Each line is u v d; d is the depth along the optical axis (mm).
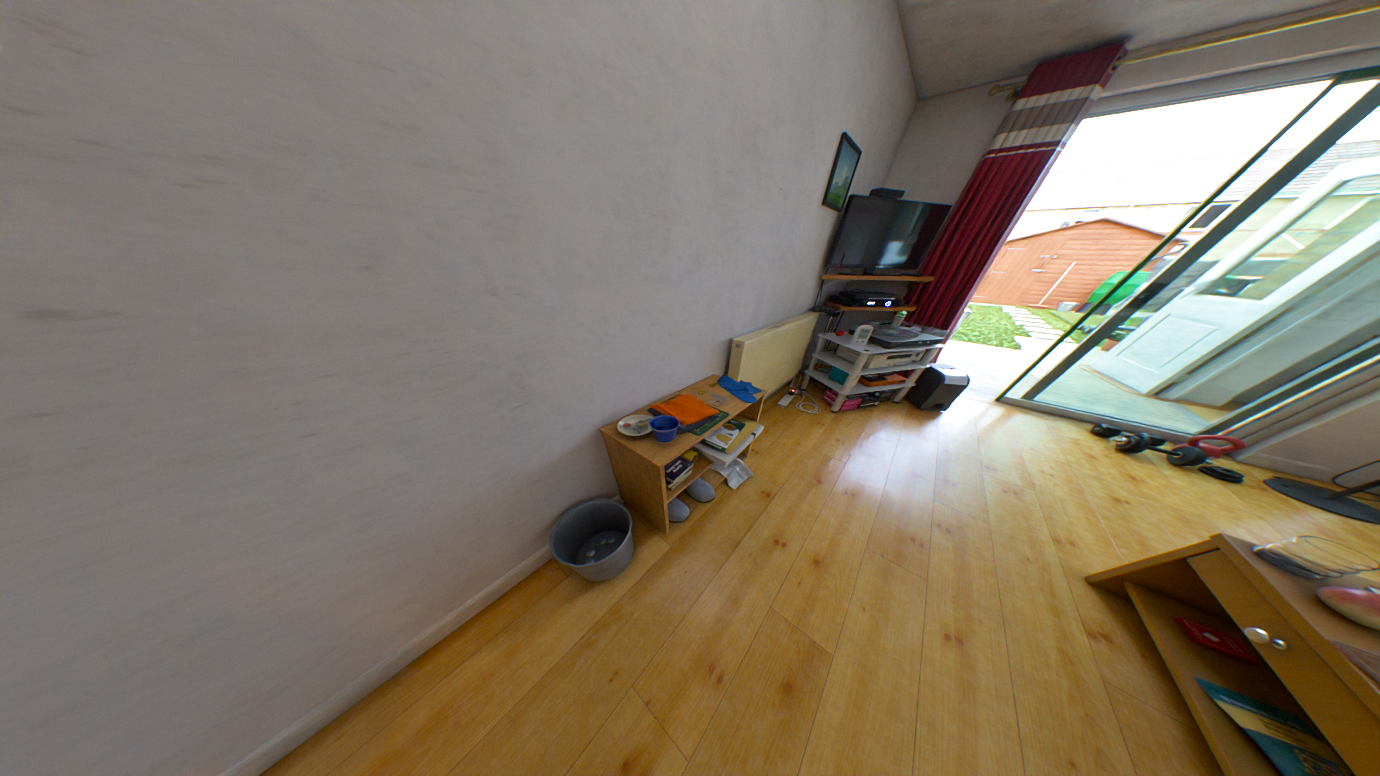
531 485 741
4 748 323
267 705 510
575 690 663
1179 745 609
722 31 561
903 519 1121
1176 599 793
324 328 356
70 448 273
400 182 347
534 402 632
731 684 678
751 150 775
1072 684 693
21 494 265
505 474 664
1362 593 520
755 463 1402
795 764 574
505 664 701
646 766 567
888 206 1456
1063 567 960
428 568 626
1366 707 444
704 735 606
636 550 978
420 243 385
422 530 575
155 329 277
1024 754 593
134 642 359
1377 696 437
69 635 321
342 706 614
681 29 504
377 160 327
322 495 431
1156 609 771
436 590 670
